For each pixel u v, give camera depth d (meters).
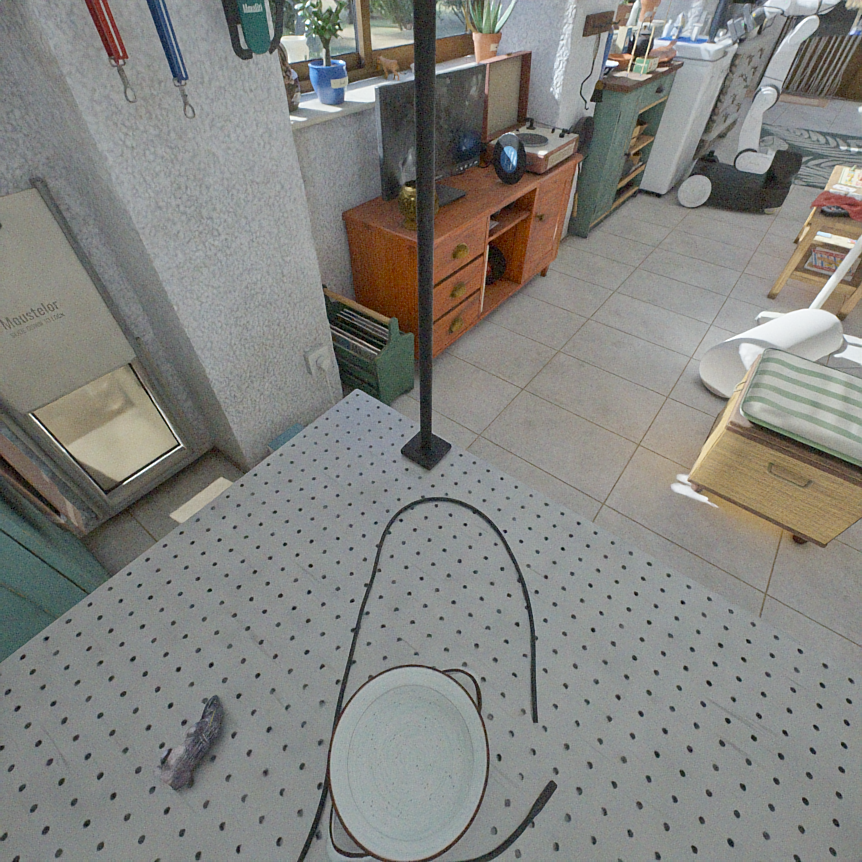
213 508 0.659
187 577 0.583
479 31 1.895
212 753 0.458
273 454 0.723
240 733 0.470
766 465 1.306
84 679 0.502
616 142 2.552
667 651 0.528
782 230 2.978
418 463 0.709
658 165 3.200
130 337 1.221
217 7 0.876
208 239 1.068
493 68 1.867
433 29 0.347
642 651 0.528
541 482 1.573
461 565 0.598
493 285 2.244
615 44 2.747
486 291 2.205
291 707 0.486
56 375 1.126
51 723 0.474
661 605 0.564
